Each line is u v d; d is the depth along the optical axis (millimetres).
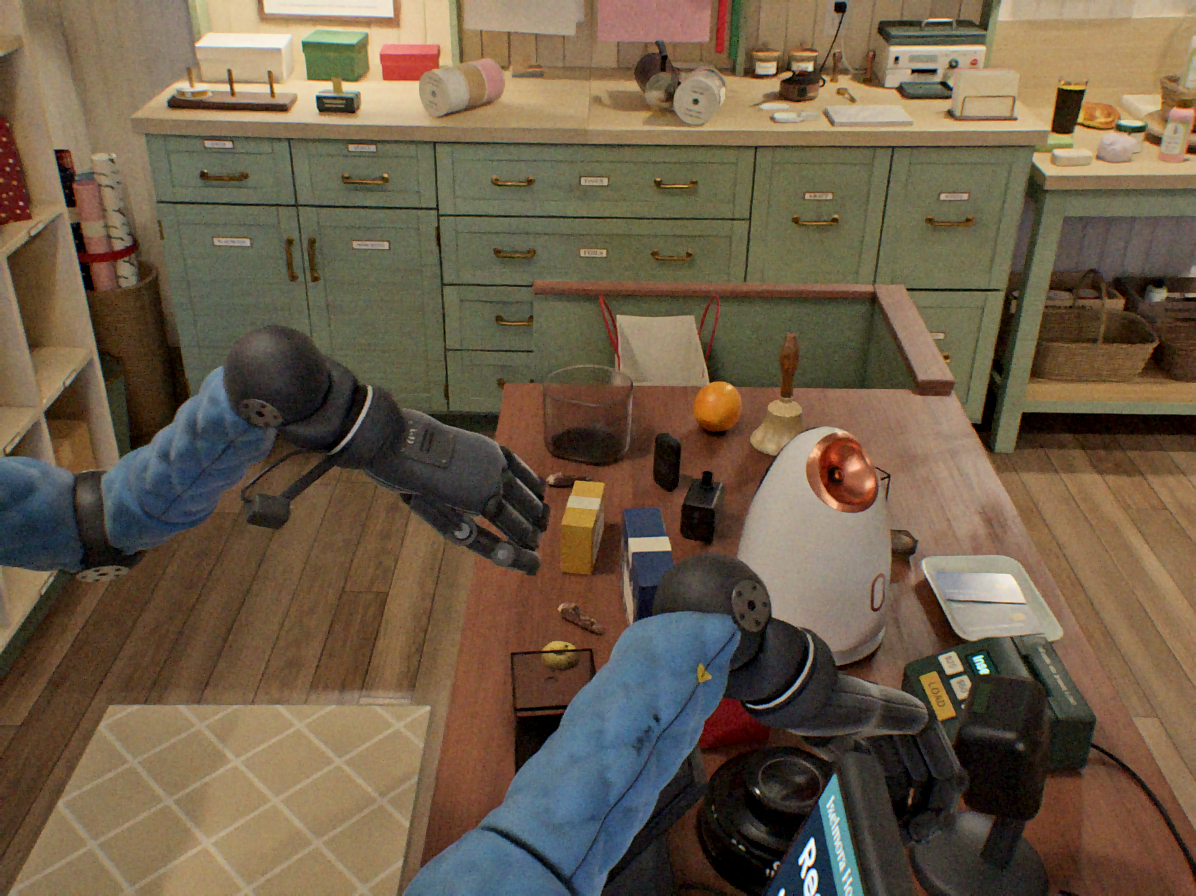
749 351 2150
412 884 613
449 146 3100
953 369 3368
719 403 1640
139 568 2982
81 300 2895
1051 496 3293
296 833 2263
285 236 3226
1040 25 3520
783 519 1204
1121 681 2653
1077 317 3625
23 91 2669
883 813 695
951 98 3288
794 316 2117
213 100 3142
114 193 3277
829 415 1724
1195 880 1034
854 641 1240
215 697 2583
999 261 3211
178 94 3163
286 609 2842
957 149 3075
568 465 1599
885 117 3077
